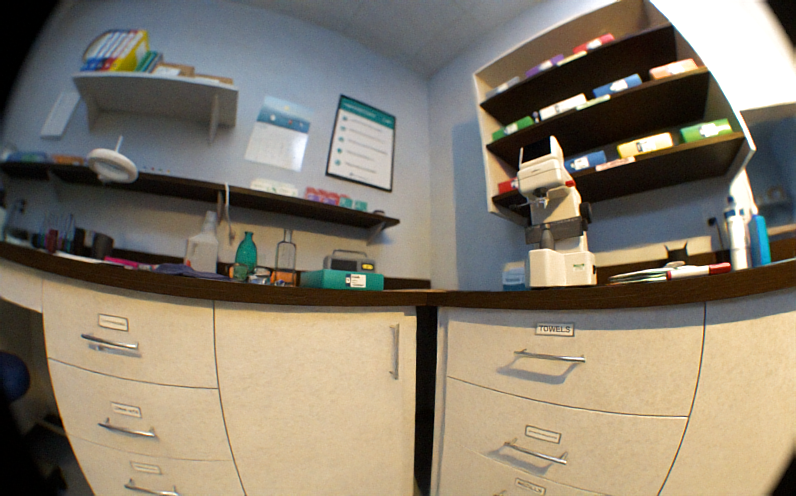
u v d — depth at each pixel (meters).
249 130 0.950
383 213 1.234
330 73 1.261
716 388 0.128
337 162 1.243
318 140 1.192
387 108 1.524
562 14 0.817
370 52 1.486
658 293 0.247
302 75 1.139
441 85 1.687
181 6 0.525
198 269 0.606
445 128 1.601
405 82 1.674
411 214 1.542
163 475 0.182
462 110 1.477
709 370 0.151
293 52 1.098
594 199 0.774
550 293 0.409
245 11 0.849
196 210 0.783
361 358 0.566
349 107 1.320
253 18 0.896
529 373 0.437
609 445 0.257
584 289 0.357
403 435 0.623
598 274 0.761
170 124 0.674
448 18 1.209
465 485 0.483
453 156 1.512
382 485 0.526
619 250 0.713
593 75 0.635
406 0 1.069
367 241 1.303
